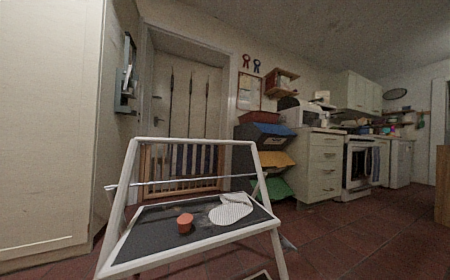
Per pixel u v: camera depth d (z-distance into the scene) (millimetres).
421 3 1026
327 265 517
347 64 1826
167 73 1246
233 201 362
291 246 320
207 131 1423
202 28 1153
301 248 597
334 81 1702
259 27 1286
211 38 1188
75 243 507
